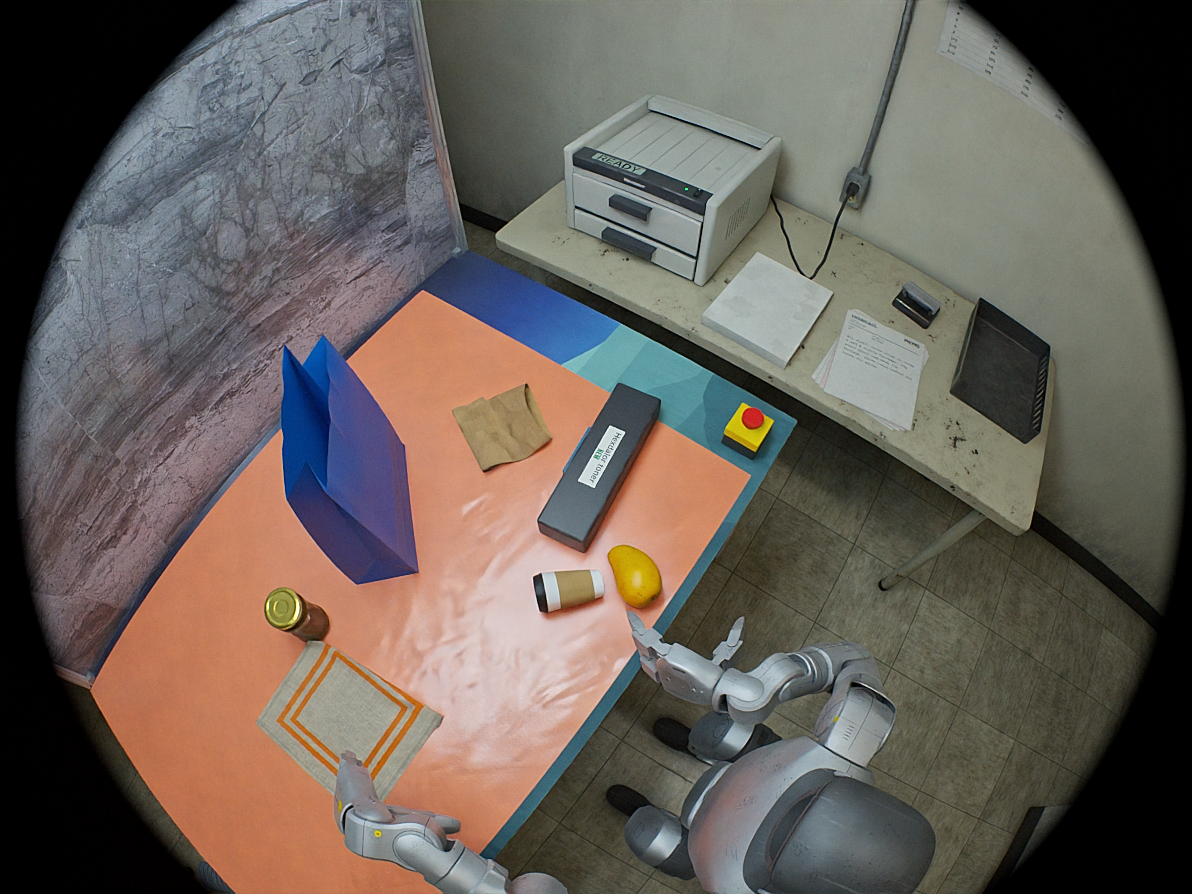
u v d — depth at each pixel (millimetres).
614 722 1552
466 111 1948
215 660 874
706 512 1022
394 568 944
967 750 1442
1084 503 1526
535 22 1447
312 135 803
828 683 685
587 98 1621
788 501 1873
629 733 1536
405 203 1102
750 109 1349
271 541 991
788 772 520
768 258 1364
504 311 1245
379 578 956
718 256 1314
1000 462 1127
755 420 1020
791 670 652
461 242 1306
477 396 1139
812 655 694
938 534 1805
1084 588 1669
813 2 976
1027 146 915
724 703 697
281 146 762
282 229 872
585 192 1302
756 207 1374
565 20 1393
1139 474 1258
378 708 854
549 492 1041
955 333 1305
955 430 1166
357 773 544
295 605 813
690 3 1157
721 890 459
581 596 906
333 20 668
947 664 1588
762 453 1078
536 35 1492
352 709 851
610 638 919
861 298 1348
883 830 316
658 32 1287
